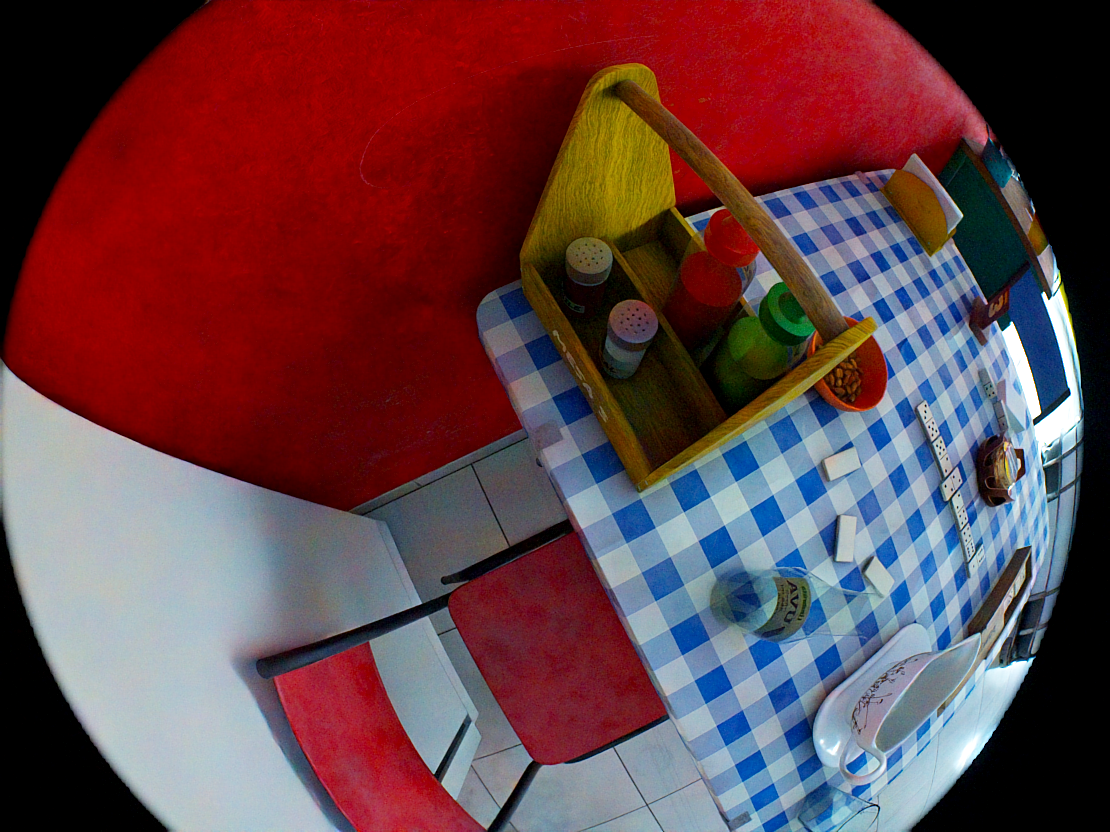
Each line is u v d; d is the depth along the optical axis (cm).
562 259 46.1
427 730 70.0
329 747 35.7
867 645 40.1
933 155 58.3
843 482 44.6
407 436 84.7
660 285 49.2
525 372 47.8
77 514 21.3
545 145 35.9
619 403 46.2
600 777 100.8
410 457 96.1
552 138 35.3
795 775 36.6
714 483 44.9
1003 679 90.1
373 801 35.2
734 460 45.4
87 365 26.8
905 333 48.8
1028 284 49.4
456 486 119.8
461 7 19.7
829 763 34.4
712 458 45.5
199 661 29.8
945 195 42.7
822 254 51.4
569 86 30.1
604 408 42.1
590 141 31.5
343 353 51.4
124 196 17.7
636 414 45.9
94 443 26.4
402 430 81.0
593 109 28.3
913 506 43.6
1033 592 85.4
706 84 33.6
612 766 101.5
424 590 113.7
